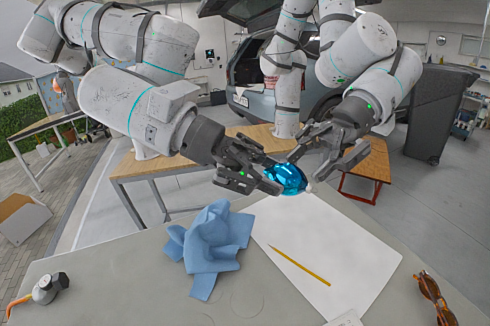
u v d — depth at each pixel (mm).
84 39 265
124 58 309
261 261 378
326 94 1747
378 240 380
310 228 439
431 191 1403
